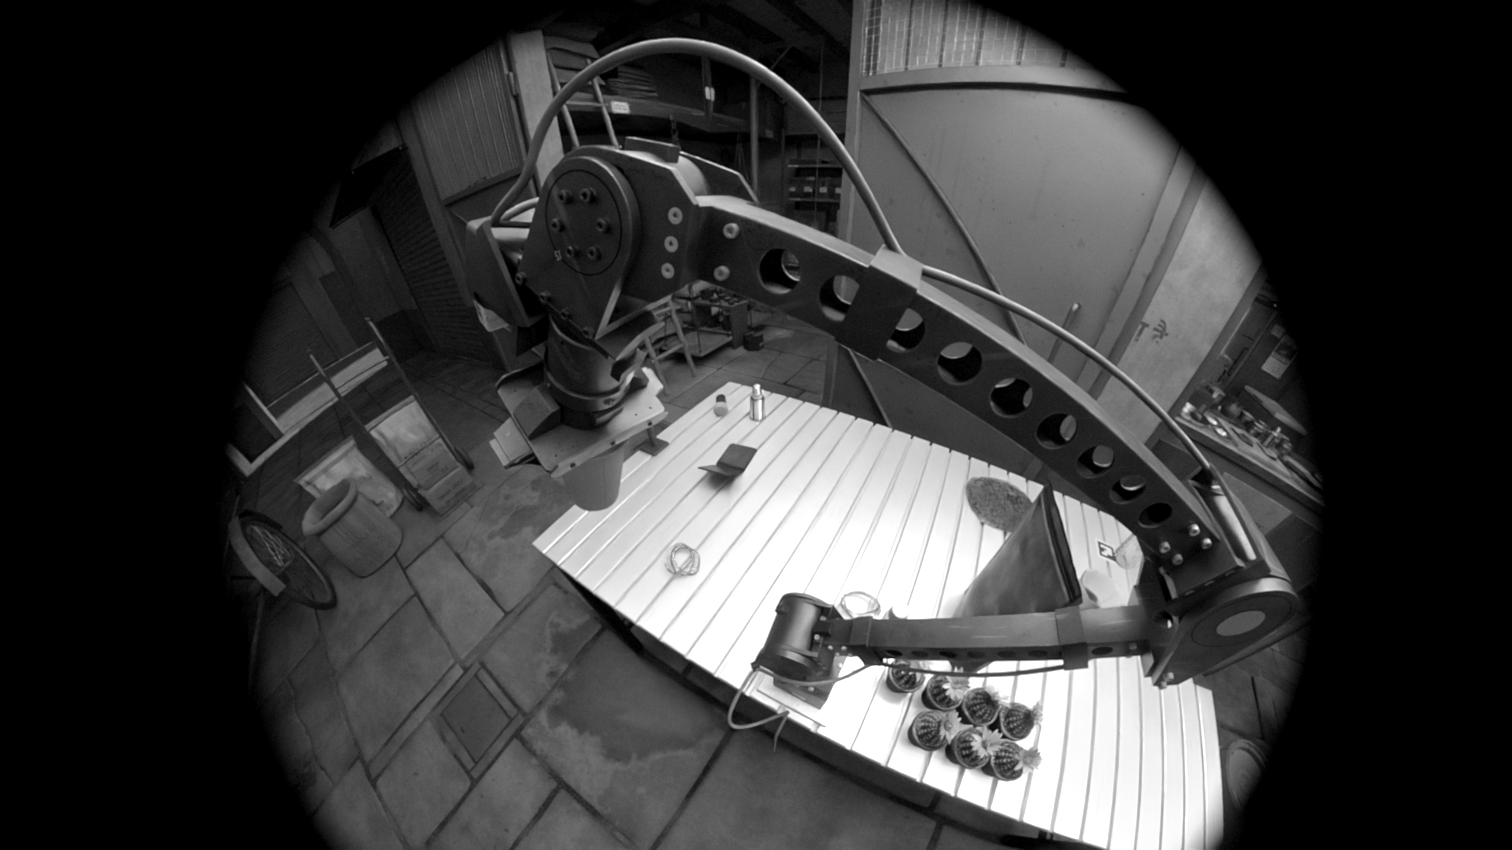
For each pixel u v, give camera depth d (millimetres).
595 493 315
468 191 1308
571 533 720
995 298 128
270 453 2530
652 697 1126
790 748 1025
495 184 1301
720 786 939
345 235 2604
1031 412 121
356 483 1302
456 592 1367
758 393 937
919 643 301
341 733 844
